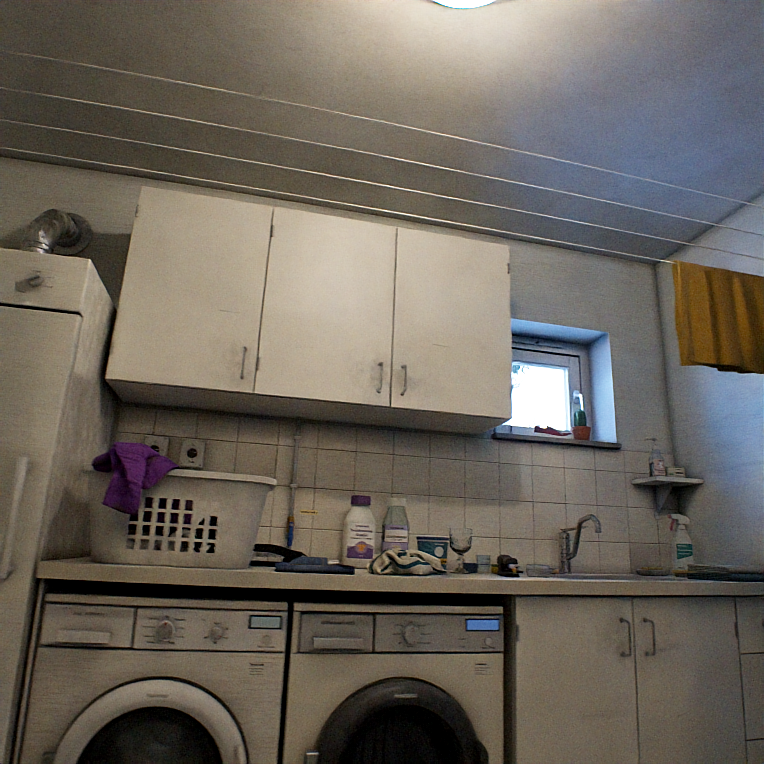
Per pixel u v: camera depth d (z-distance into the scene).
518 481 2.364
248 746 1.387
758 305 1.618
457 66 1.716
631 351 2.675
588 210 2.417
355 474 2.211
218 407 2.091
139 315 1.850
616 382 2.611
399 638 1.536
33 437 1.413
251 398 1.938
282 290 1.989
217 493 1.545
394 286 2.109
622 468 2.497
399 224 2.549
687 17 1.500
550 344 2.773
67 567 1.355
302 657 1.470
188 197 1.994
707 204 2.324
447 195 2.364
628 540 2.416
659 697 1.653
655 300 2.788
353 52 1.681
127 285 1.865
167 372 1.826
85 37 1.646
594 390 2.739
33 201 2.186
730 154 2.021
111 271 2.191
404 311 2.080
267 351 1.922
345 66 1.734
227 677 1.417
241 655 1.437
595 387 2.733
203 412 2.141
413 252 2.152
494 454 2.369
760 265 2.212
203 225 1.981
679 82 1.721
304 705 1.442
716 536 2.291
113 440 2.040
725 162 2.065
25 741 1.278
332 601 1.573
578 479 2.432
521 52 1.653
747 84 1.706
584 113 1.876
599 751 1.571
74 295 1.523
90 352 1.654
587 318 2.662
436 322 2.100
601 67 1.687
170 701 1.332
